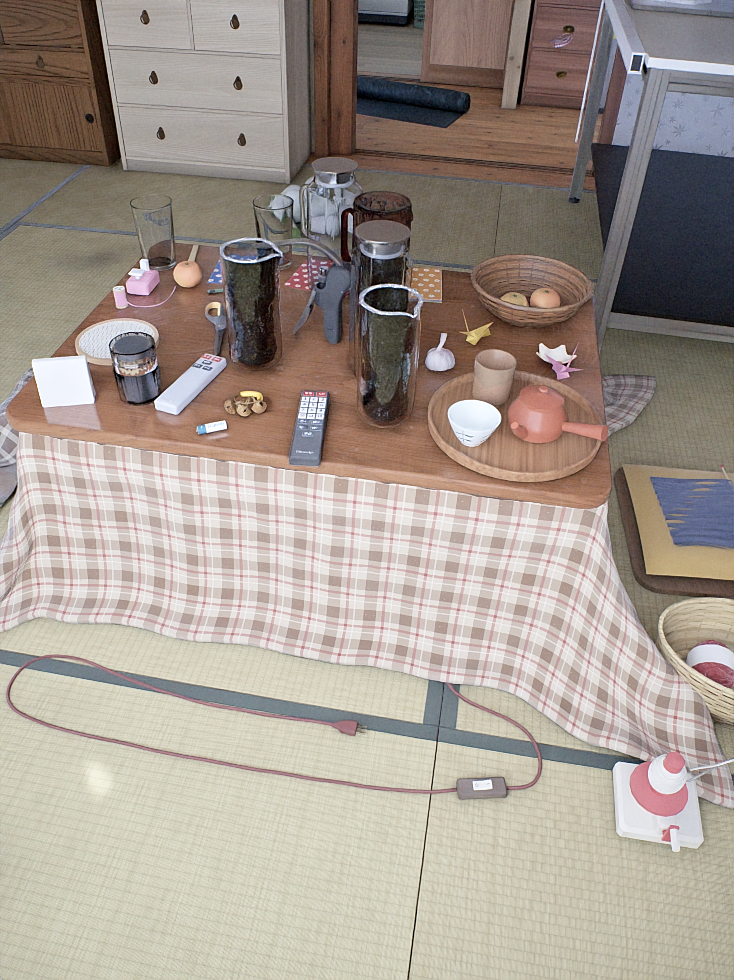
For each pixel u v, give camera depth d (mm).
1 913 1082
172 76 3035
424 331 1573
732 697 1267
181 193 3132
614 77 3146
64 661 1415
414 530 1339
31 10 2976
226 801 1222
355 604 1450
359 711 1353
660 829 1155
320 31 3156
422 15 5743
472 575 1373
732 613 1422
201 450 1280
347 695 1377
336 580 1431
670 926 1095
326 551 1396
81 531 1466
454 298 1684
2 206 2998
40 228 2846
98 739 1293
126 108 3150
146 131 3199
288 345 1517
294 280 1726
